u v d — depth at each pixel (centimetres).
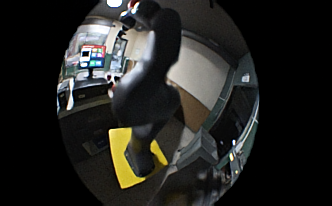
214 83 164.9
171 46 12.0
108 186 28.6
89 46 24.4
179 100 22.5
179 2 46.3
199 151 67.0
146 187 57.6
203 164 38.1
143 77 10.8
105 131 57.4
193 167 43.0
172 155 128.6
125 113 9.2
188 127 245.7
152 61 11.6
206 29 81.7
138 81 10.4
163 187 51.5
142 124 12.3
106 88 46.1
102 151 66.5
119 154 26.5
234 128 103.6
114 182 40.8
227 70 120.4
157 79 11.7
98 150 56.5
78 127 21.7
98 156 54.7
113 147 27.4
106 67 281.5
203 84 190.9
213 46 95.3
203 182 22.0
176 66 236.7
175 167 104.7
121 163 23.3
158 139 152.4
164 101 14.7
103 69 269.5
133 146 23.8
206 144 78.4
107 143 76.2
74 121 17.0
